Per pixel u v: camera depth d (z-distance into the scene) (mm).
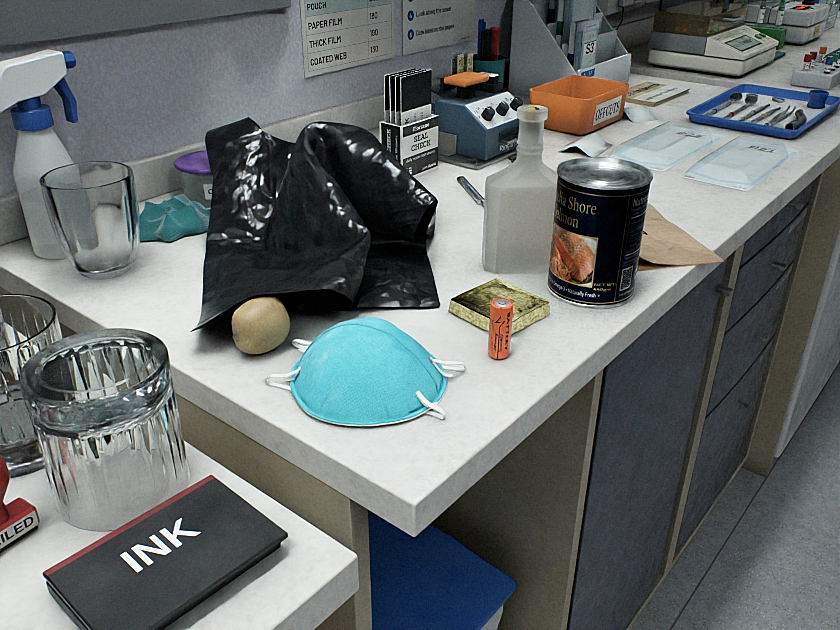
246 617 417
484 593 997
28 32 799
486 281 772
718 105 1386
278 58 1079
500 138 1102
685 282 797
